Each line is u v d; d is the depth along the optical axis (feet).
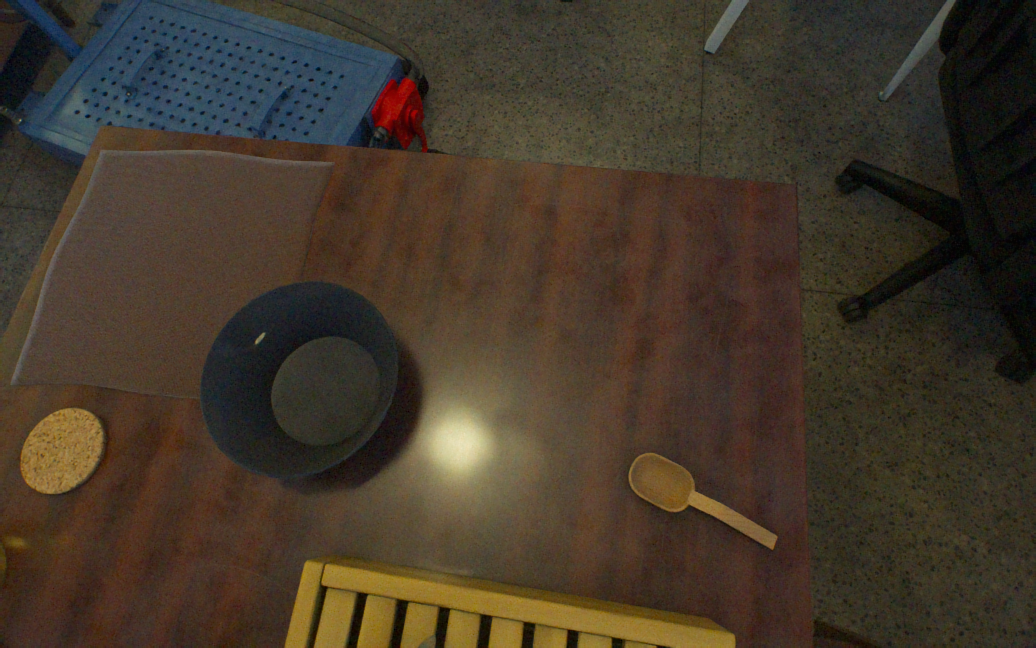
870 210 4.388
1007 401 3.836
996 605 3.435
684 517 1.538
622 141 4.757
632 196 1.889
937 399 3.870
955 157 3.151
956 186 4.409
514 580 1.513
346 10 5.483
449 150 4.842
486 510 1.579
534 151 4.781
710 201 1.863
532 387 1.690
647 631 1.274
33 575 1.600
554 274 1.811
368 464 1.644
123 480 1.676
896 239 4.291
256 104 4.407
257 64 4.548
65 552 1.616
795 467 1.563
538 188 1.924
